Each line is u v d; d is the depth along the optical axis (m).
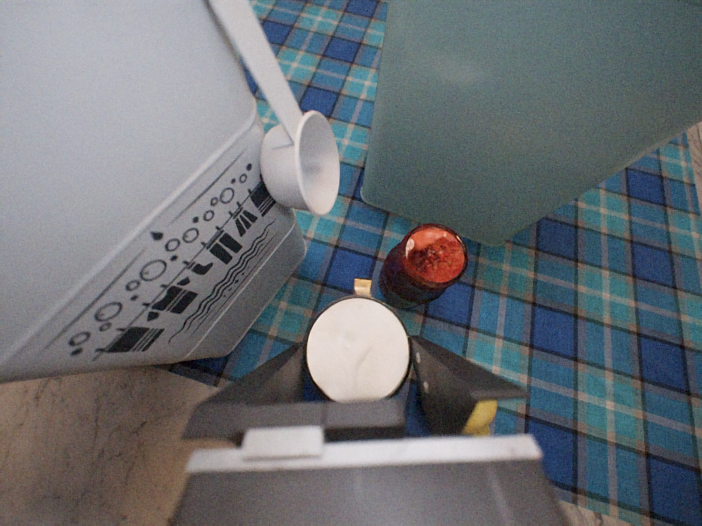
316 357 0.161
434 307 0.285
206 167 0.109
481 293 0.293
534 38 0.127
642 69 0.123
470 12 0.127
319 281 0.289
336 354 0.163
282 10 0.436
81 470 0.227
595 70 0.130
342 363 0.161
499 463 0.064
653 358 0.278
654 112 0.137
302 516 0.059
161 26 0.071
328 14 0.438
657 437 0.253
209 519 0.060
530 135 0.172
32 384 0.246
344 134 0.357
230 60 0.095
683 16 0.105
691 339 0.286
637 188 0.349
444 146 0.204
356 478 0.064
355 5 0.449
